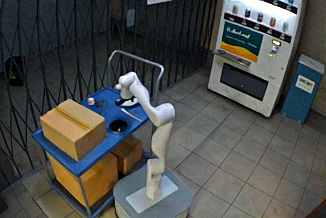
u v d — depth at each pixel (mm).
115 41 4582
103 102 1835
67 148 1337
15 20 3167
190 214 1851
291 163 2380
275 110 3180
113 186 1805
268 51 2599
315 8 2635
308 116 3149
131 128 1631
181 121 2807
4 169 1896
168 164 2271
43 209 1680
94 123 1392
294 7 2160
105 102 1837
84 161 1354
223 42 2916
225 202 1964
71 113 1442
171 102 3093
